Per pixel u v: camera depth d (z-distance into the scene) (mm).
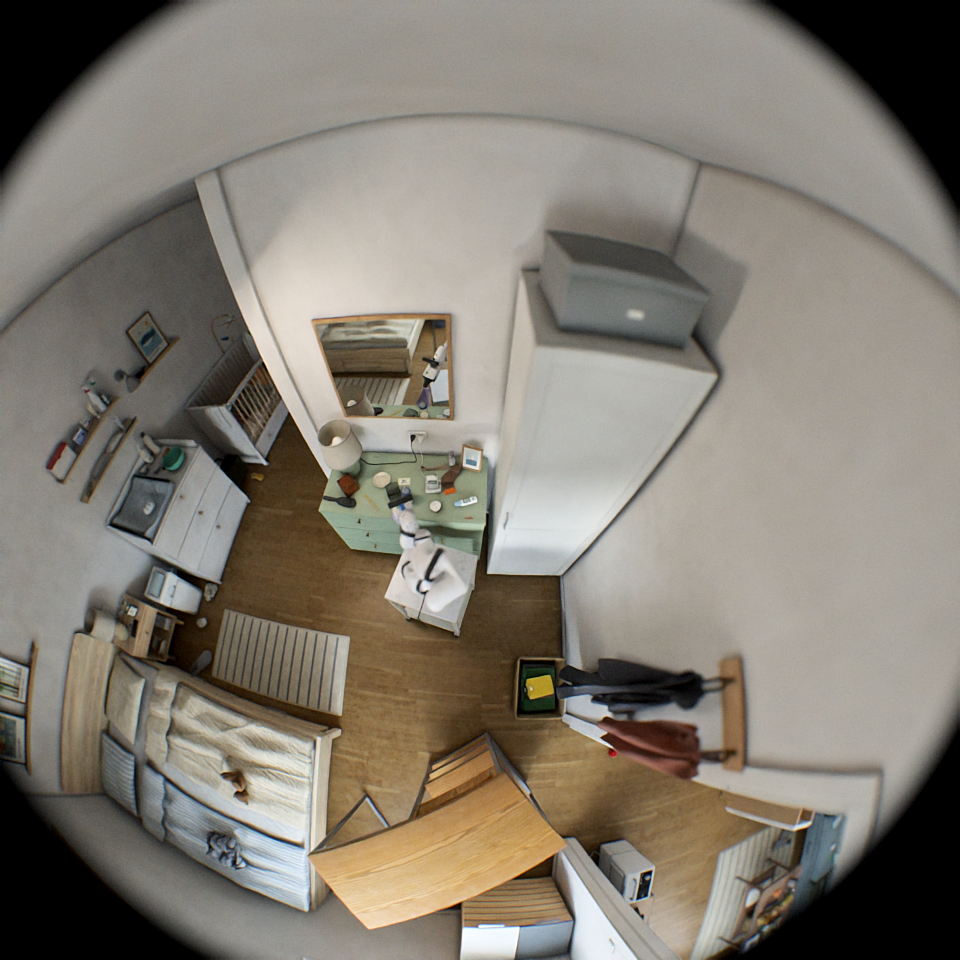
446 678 1958
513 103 431
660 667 909
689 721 658
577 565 2046
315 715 1722
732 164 403
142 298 1540
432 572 1152
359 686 1888
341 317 1263
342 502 1837
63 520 1031
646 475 1181
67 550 1039
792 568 460
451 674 1976
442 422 1837
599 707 1309
